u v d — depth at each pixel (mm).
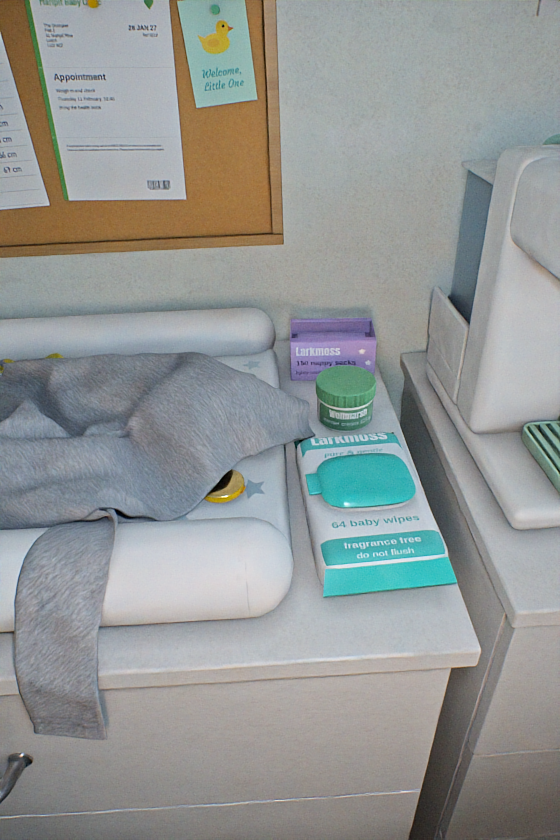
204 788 544
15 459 489
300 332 758
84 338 708
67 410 589
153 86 637
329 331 756
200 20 604
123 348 711
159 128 661
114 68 625
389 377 888
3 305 790
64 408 590
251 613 412
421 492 502
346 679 448
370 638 424
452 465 629
